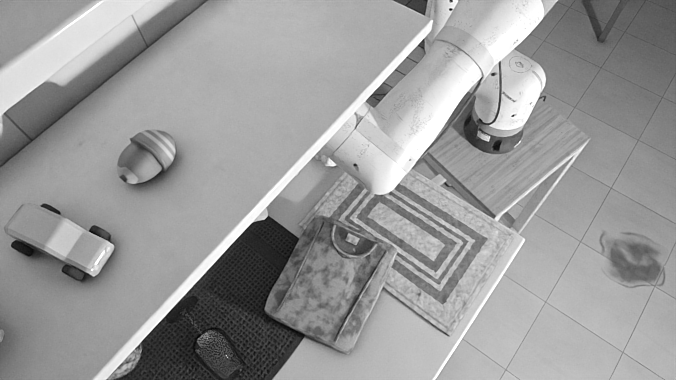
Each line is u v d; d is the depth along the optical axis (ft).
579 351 5.521
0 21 0.829
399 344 2.812
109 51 2.094
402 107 2.347
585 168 6.683
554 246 6.152
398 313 2.900
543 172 4.017
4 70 0.778
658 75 7.429
